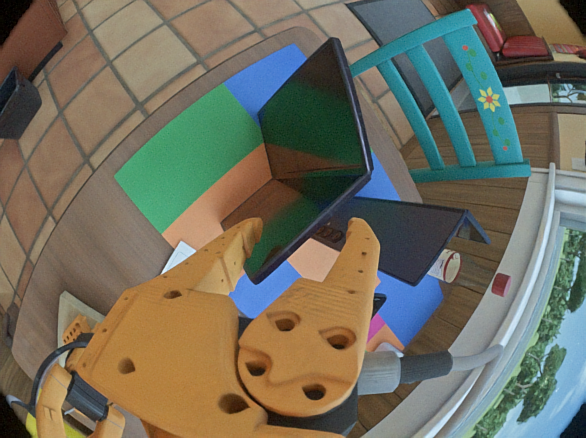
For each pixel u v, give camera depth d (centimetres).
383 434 30.2
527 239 38.3
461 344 35.6
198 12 76.6
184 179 22.3
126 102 74.2
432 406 29.3
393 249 17.2
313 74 12.3
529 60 87.1
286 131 18.4
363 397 41.3
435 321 45.3
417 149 114.8
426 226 16.6
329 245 23.4
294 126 16.8
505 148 39.0
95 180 18.6
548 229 35.1
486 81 32.6
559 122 44.6
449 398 28.3
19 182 52.9
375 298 29.0
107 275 20.2
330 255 29.5
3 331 32.6
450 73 141.4
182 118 21.2
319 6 97.6
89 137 69.7
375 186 30.7
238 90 22.8
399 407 33.6
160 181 21.4
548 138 47.7
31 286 15.1
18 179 52.5
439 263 28.3
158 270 22.5
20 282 55.5
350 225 10.4
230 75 22.4
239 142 23.8
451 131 48.8
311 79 12.7
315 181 15.0
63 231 17.4
